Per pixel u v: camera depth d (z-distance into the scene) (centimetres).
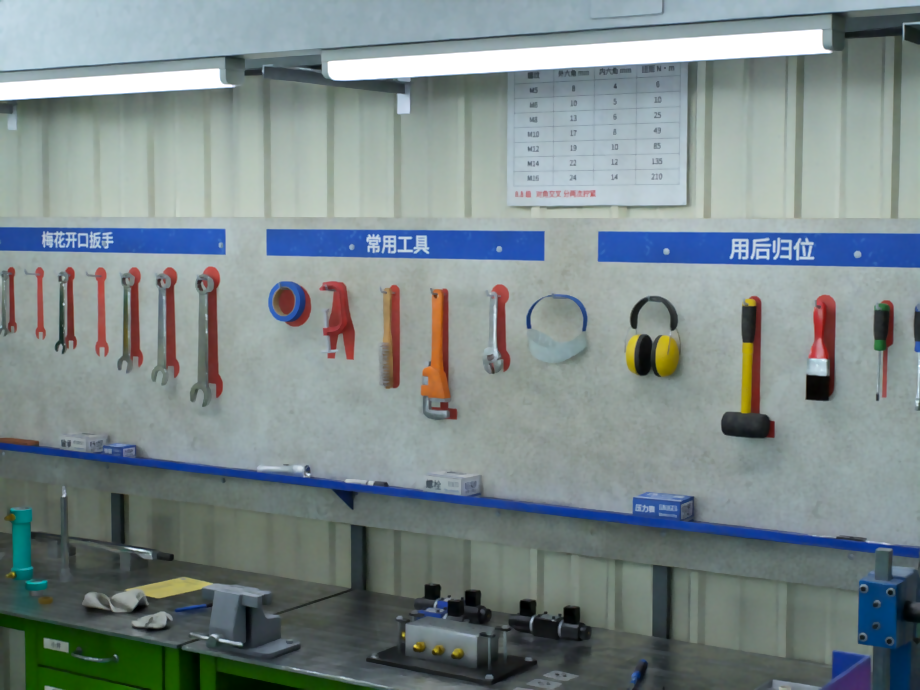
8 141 508.0
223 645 367.9
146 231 470.7
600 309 389.5
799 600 371.4
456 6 338.3
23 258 500.3
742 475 371.8
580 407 394.3
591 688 345.3
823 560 362.3
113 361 481.6
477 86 410.7
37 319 498.5
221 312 456.7
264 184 449.6
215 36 375.4
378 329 426.6
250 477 440.2
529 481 403.8
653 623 388.8
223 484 460.5
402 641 383.3
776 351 365.3
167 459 471.9
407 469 424.3
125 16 390.8
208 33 376.5
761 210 370.4
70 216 494.5
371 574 439.5
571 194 395.5
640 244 382.4
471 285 409.6
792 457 364.8
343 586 445.1
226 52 373.9
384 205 429.1
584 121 392.2
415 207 423.7
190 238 461.3
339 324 429.1
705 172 376.1
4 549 488.6
